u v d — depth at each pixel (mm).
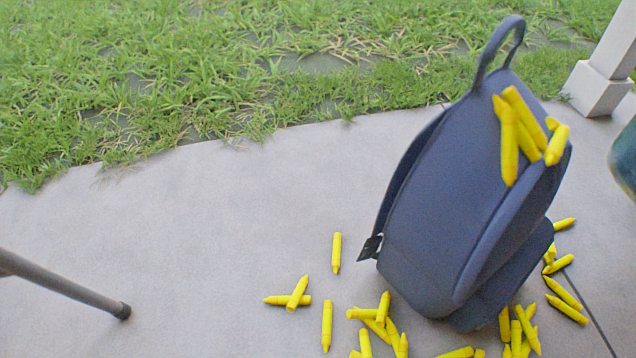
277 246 653
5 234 676
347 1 1489
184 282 604
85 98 945
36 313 558
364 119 910
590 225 666
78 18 1451
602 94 841
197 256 640
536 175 332
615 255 615
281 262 630
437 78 1012
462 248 362
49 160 834
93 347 523
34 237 671
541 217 412
